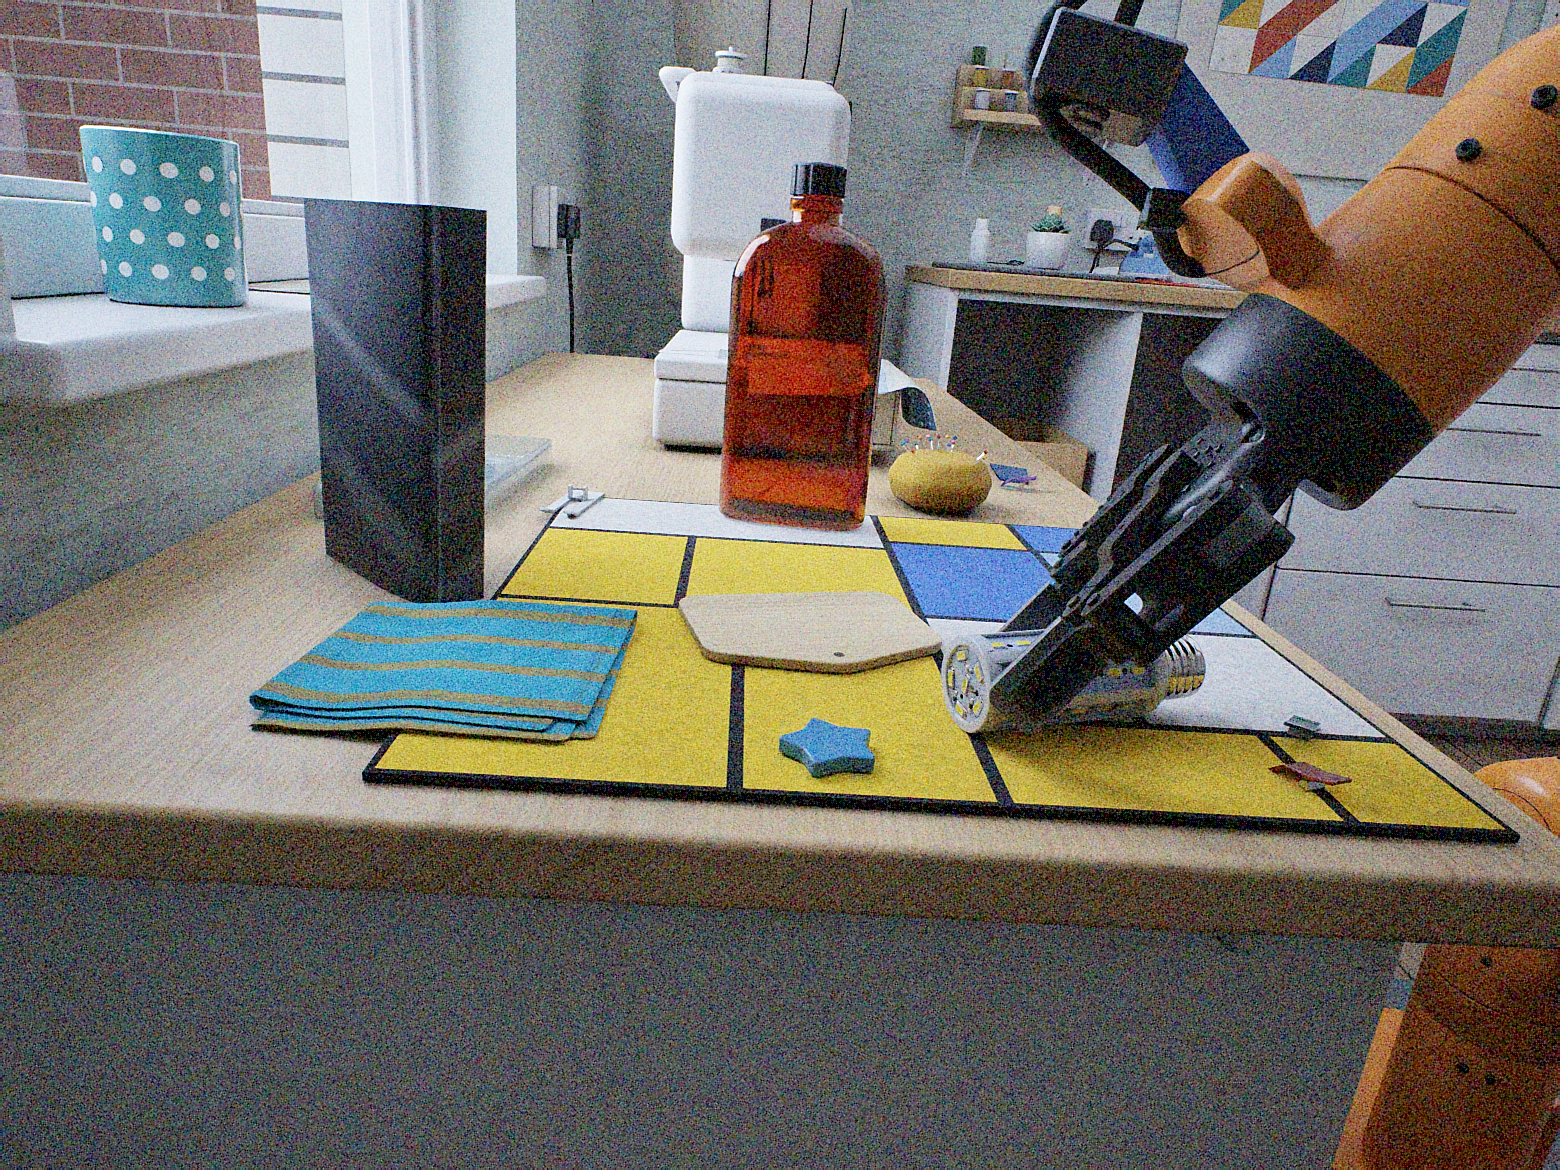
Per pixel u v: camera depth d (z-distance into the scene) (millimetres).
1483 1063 654
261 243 865
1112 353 1977
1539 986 621
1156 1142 368
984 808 324
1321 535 2021
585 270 1969
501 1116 358
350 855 300
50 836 296
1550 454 1977
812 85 785
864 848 304
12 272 574
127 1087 351
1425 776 367
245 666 391
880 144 2276
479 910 330
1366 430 304
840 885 307
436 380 432
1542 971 617
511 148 1339
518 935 334
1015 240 2348
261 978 337
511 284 1214
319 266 474
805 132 782
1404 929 316
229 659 396
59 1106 353
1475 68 2237
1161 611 329
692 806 317
